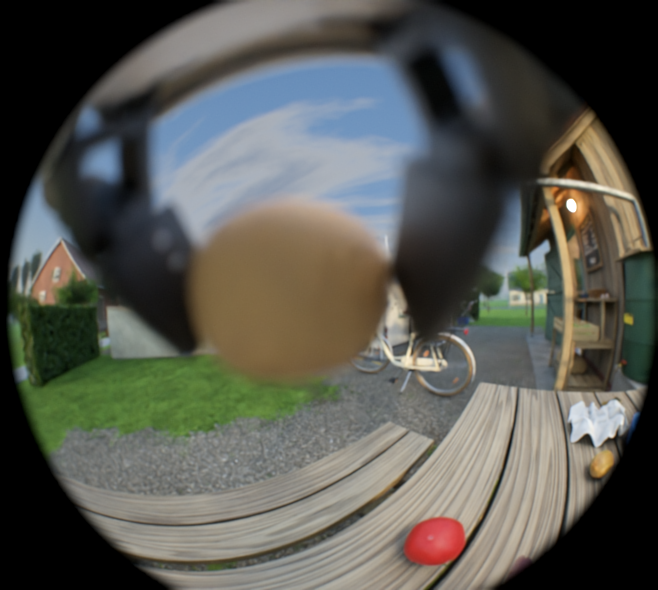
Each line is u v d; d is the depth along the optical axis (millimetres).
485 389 388
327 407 1659
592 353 575
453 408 1318
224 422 1265
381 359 3155
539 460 90
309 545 318
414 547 52
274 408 1617
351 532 104
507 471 116
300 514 282
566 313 703
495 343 3039
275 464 872
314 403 1745
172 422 1047
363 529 107
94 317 1848
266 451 991
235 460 842
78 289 3423
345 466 488
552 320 2057
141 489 273
